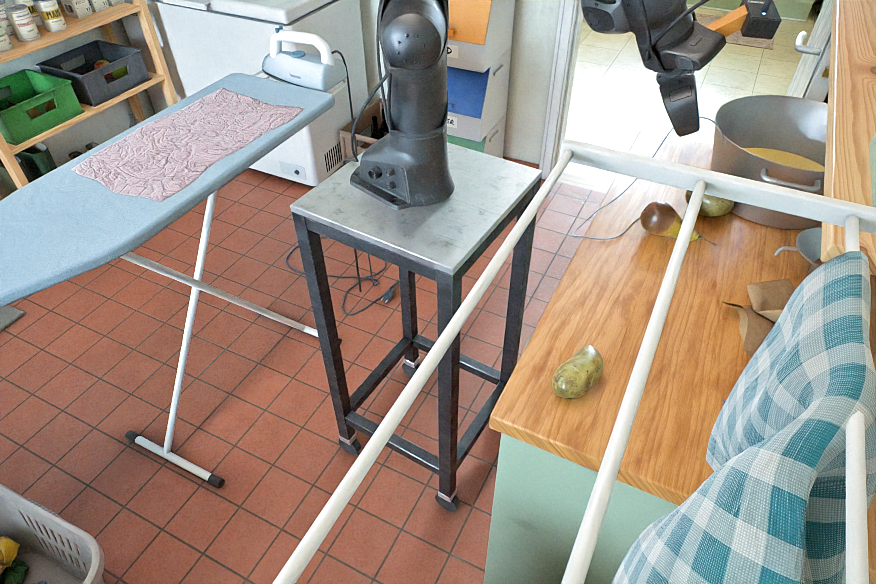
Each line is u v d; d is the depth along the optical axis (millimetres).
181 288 2372
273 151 2807
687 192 1216
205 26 2513
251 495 1717
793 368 349
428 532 1633
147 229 1210
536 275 2416
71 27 2292
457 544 1608
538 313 2255
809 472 287
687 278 1080
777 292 993
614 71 3900
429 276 1090
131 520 1664
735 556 314
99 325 2224
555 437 835
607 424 850
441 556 1585
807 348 344
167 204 1266
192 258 2510
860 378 293
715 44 901
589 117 3426
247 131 1501
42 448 1837
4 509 1511
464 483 1740
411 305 1783
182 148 1440
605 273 1092
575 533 968
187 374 2048
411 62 928
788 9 4563
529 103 2737
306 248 1250
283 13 2286
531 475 919
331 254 2524
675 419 856
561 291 1057
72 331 2202
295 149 2730
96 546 1351
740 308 982
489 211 1168
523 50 2593
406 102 1047
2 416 1925
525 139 2864
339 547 1604
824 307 351
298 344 2147
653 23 902
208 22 2491
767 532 301
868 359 302
